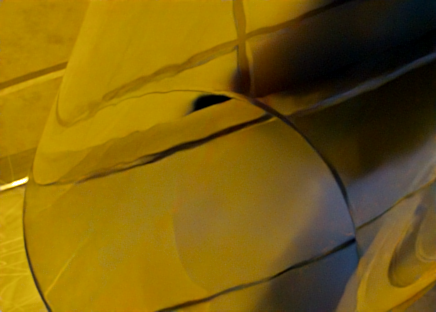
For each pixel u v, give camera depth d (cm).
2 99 26.2
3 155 28.3
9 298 30.7
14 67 25.4
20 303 31.2
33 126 27.6
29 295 30.9
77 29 24.8
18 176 25.9
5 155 28.3
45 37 24.8
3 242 27.9
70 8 24.1
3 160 26.5
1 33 24.2
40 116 27.3
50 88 26.4
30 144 28.2
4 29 24.1
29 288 30.5
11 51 24.8
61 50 25.3
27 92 26.3
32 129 27.7
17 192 26.1
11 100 26.4
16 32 24.3
